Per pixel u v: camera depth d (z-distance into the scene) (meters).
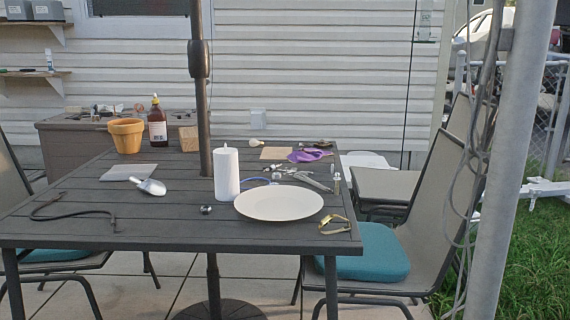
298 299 1.946
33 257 1.431
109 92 3.450
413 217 1.651
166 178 1.432
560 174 3.426
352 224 1.100
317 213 1.167
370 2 3.164
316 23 3.225
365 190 1.929
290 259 2.286
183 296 1.961
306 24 3.237
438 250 1.380
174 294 1.974
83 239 1.010
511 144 0.567
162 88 3.426
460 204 1.306
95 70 3.400
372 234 1.563
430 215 1.508
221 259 2.280
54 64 3.387
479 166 0.651
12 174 1.702
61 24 3.110
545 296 1.867
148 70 3.389
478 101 0.621
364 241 1.505
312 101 3.429
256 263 2.244
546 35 0.520
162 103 3.467
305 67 3.337
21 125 3.567
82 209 1.180
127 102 3.473
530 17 0.516
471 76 6.685
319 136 3.520
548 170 3.228
